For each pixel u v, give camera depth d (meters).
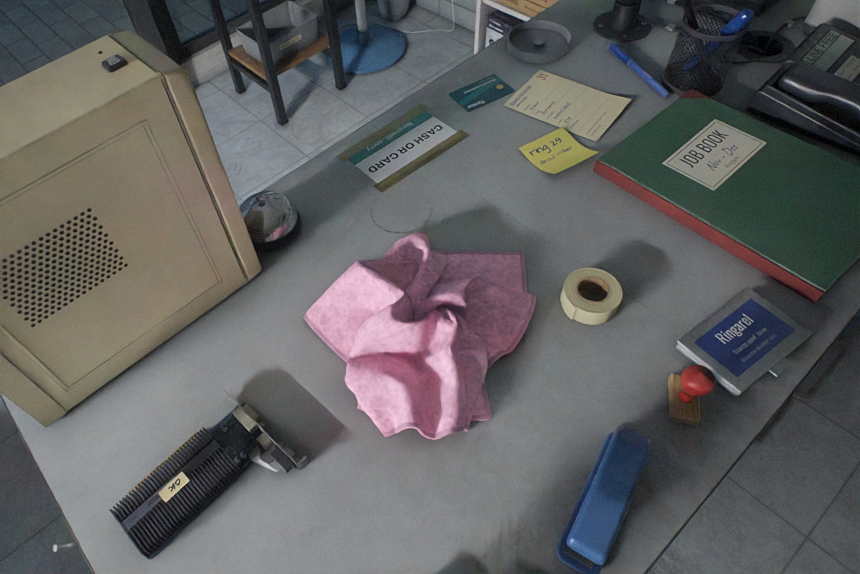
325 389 0.642
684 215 0.719
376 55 2.511
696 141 0.784
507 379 0.629
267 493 0.581
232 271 0.701
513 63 0.957
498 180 0.804
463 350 0.617
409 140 0.870
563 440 0.585
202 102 2.487
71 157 0.488
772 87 0.790
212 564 0.547
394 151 0.858
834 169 0.733
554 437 0.587
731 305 0.639
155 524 0.561
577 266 0.708
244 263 0.706
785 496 1.367
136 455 0.618
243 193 2.136
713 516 1.356
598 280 0.666
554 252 0.723
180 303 0.673
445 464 0.582
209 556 0.552
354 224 0.782
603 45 0.963
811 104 0.790
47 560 1.438
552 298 0.684
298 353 0.673
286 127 2.336
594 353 0.638
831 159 0.743
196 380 0.664
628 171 0.764
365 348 0.634
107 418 0.647
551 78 0.922
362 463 0.590
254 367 0.667
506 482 0.566
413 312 0.647
